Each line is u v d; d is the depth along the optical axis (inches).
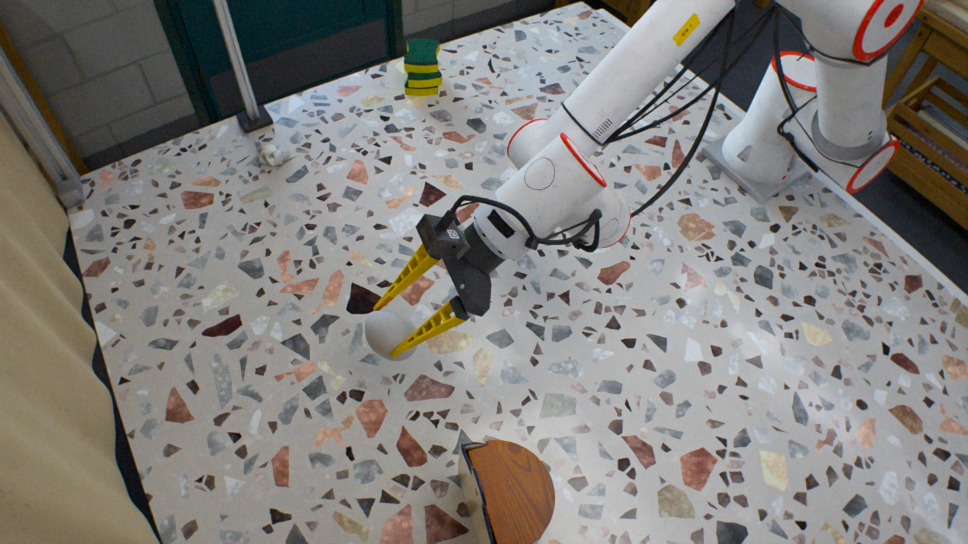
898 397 32.96
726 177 43.71
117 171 41.73
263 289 35.98
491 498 24.98
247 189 41.00
